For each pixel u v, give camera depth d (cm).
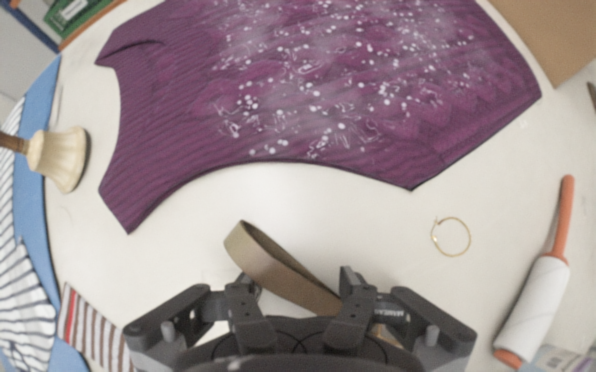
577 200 16.0
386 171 16.2
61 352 13.4
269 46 18.7
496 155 17.6
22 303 14.0
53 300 14.9
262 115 17.2
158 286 16.4
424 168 16.5
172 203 17.7
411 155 16.5
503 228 16.2
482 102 17.2
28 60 71.0
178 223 17.4
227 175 18.0
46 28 65.2
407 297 9.6
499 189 17.0
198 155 16.7
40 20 56.5
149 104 18.9
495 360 13.4
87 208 17.9
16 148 10.7
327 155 16.2
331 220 17.1
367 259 16.4
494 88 17.5
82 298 15.8
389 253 16.4
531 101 17.8
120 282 16.4
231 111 17.5
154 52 20.4
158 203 17.1
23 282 14.7
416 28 19.0
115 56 20.7
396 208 17.1
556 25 12.8
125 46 20.3
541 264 13.1
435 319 7.3
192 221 17.4
